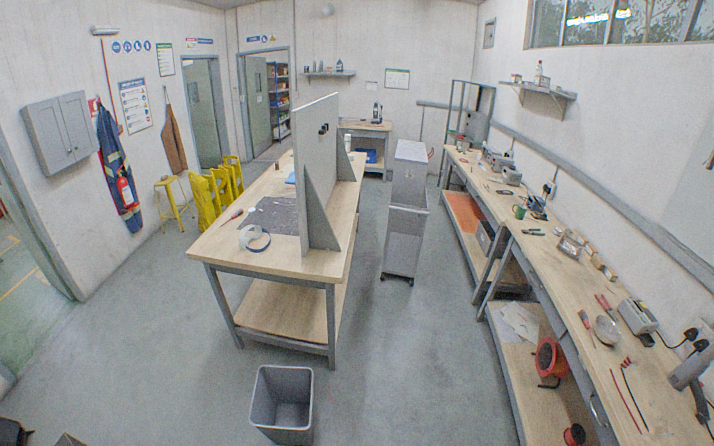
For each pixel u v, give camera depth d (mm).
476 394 1392
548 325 1495
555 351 1062
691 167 488
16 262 2127
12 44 773
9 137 927
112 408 1121
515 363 1298
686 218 521
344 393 1468
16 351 1147
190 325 1816
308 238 1207
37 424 816
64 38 1172
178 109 3065
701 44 359
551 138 1677
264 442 1184
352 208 1571
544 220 1571
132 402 1202
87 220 1843
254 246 1242
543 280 1021
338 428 1282
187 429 1163
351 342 1790
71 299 1772
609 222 1049
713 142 382
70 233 1638
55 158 1292
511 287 1893
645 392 448
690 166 492
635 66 722
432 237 2905
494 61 2680
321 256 1188
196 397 1346
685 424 312
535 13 1697
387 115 4211
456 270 2425
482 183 2095
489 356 1615
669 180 613
